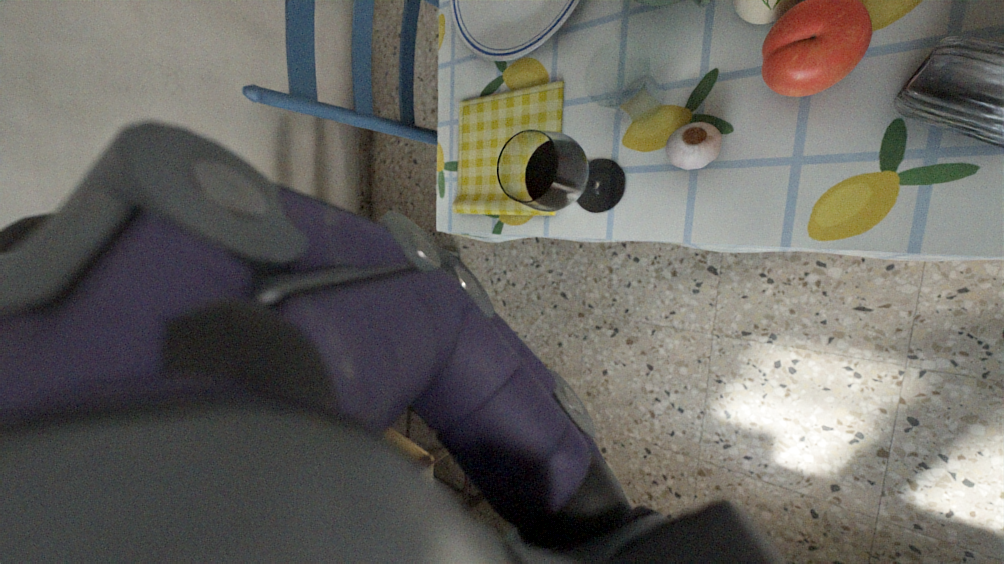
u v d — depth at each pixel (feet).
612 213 1.800
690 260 3.860
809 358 3.387
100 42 3.912
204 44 4.594
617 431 4.469
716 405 3.847
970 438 2.881
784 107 1.403
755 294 3.573
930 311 2.939
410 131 3.203
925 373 2.985
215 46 4.682
